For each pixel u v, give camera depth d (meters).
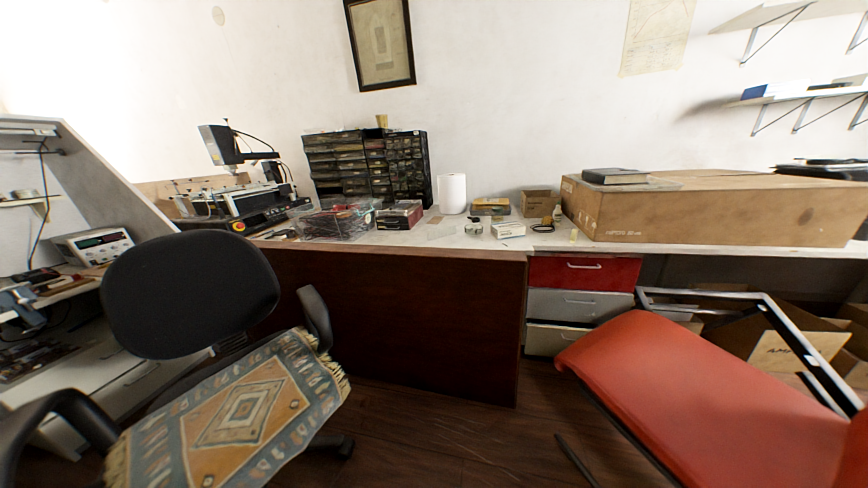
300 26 1.469
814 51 1.052
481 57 1.328
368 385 1.124
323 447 0.822
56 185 1.081
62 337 1.001
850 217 0.715
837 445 0.475
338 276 0.927
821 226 0.740
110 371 0.982
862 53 1.024
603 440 0.853
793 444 0.481
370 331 1.011
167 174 2.219
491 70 1.342
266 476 0.587
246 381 0.723
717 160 1.279
